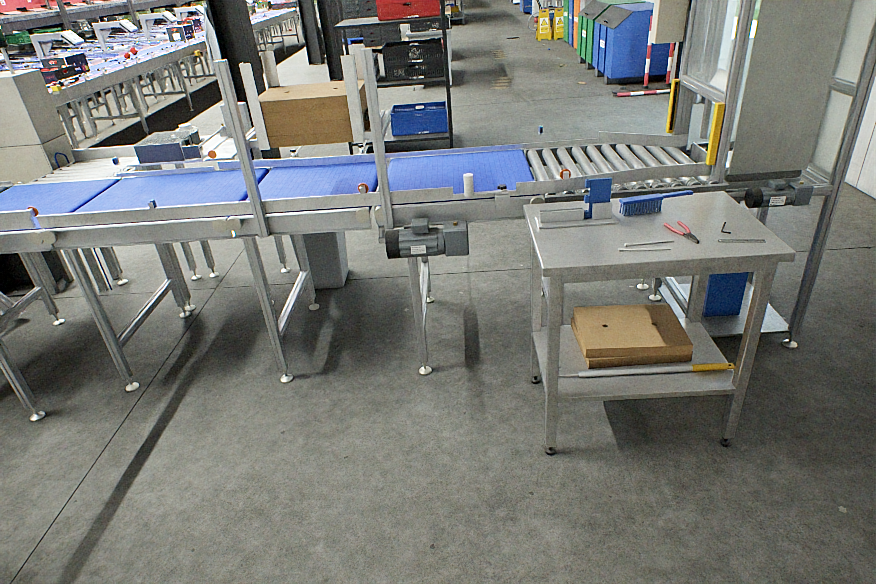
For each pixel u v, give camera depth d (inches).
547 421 87.22
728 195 87.87
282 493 88.39
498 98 316.85
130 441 101.04
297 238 126.39
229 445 98.31
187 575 77.45
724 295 112.30
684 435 92.44
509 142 242.06
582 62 390.35
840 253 139.54
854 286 126.44
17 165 133.98
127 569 78.94
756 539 75.70
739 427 93.03
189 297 138.86
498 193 91.41
